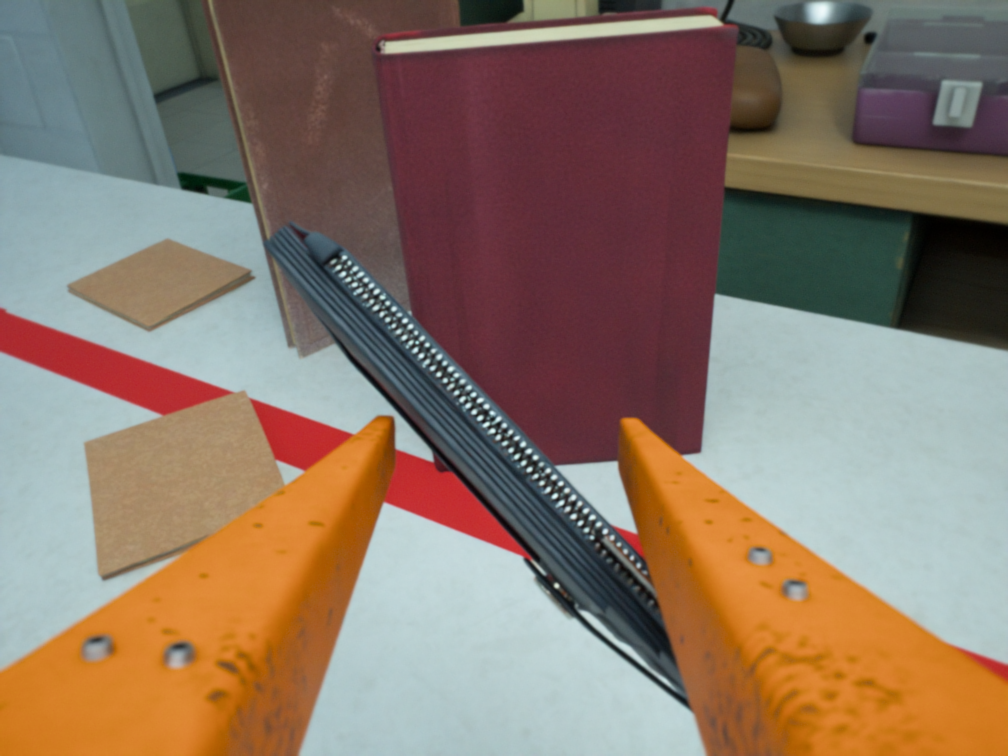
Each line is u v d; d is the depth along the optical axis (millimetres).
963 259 932
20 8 1659
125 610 83
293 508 113
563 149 358
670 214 376
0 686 70
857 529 404
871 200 644
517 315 403
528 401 432
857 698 69
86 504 460
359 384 537
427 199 369
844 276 698
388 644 369
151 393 545
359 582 400
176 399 538
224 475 461
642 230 380
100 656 74
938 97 628
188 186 2630
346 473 129
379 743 330
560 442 448
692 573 101
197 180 2595
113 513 442
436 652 364
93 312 643
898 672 73
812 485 431
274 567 94
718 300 590
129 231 767
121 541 425
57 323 633
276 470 462
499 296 397
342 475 128
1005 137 624
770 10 991
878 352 524
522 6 1041
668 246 385
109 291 655
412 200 370
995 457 439
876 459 444
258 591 88
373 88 517
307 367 558
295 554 98
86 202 834
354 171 532
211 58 4373
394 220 567
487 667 356
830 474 437
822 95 782
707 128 355
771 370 517
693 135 356
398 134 354
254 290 654
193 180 2604
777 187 674
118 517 440
